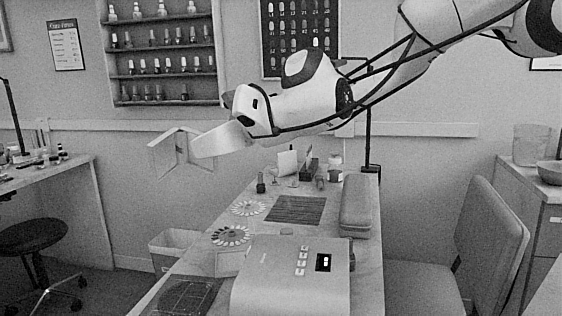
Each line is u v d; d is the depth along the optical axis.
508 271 0.799
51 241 1.605
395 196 1.550
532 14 0.440
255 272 0.604
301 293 0.550
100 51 1.723
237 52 1.546
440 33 0.515
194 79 1.628
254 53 1.527
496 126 1.362
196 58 1.554
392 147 1.491
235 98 0.572
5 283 1.975
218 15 1.484
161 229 1.950
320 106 0.534
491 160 1.403
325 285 0.562
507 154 1.381
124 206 1.972
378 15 1.358
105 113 1.822
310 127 0.560
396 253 1.627
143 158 1.842
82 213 2.000
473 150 1.410
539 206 1.016
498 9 0.487
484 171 1.422
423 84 1.388
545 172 1.040
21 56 1.860
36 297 1.848
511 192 1.223
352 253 0.764
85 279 1.925
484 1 0.481
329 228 0.968
